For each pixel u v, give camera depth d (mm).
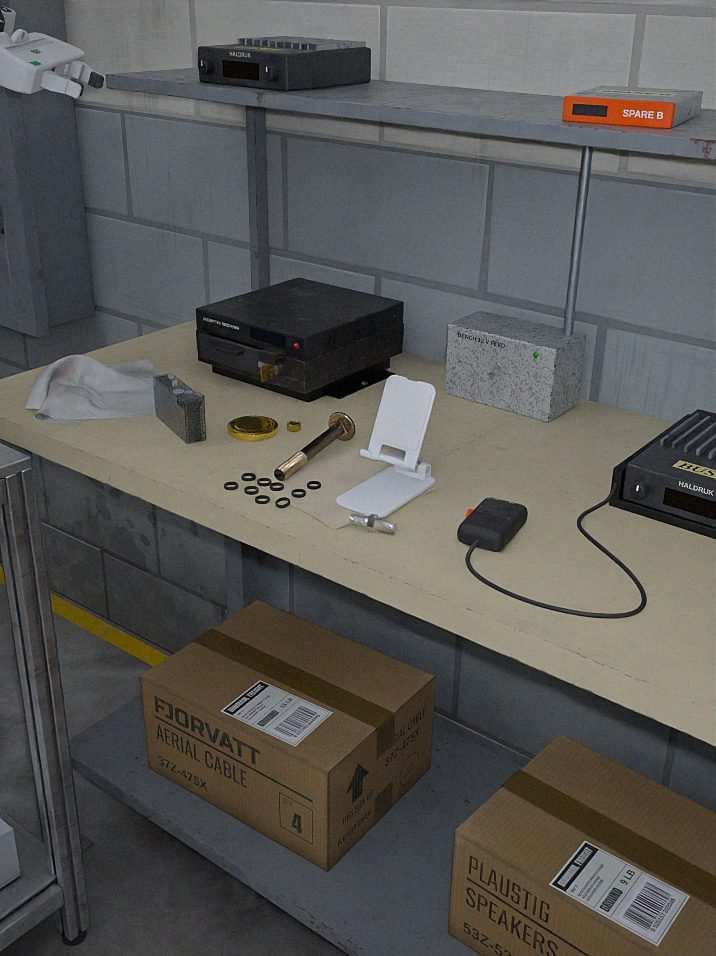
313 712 1698
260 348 1651
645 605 1069
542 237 1544
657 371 1502
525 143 1511
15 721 2290
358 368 1613
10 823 1832
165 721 1784
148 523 2398
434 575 1119
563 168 1490
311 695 1739
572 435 1463
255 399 1565
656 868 1421
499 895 1456
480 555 1159
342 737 1647
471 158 1575
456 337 1549
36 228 2071
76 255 2175
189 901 1860
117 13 1922
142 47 1912
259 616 1949
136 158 2020
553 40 1436
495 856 1435
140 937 1791
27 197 2036
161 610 2484
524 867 1417
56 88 1411
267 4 1710
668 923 1338
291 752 1614
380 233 1721
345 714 1696
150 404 1536
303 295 1681
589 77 1422
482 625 1057
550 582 1110
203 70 1508
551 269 1552
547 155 1496
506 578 1116
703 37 1318
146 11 1877
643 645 1010
